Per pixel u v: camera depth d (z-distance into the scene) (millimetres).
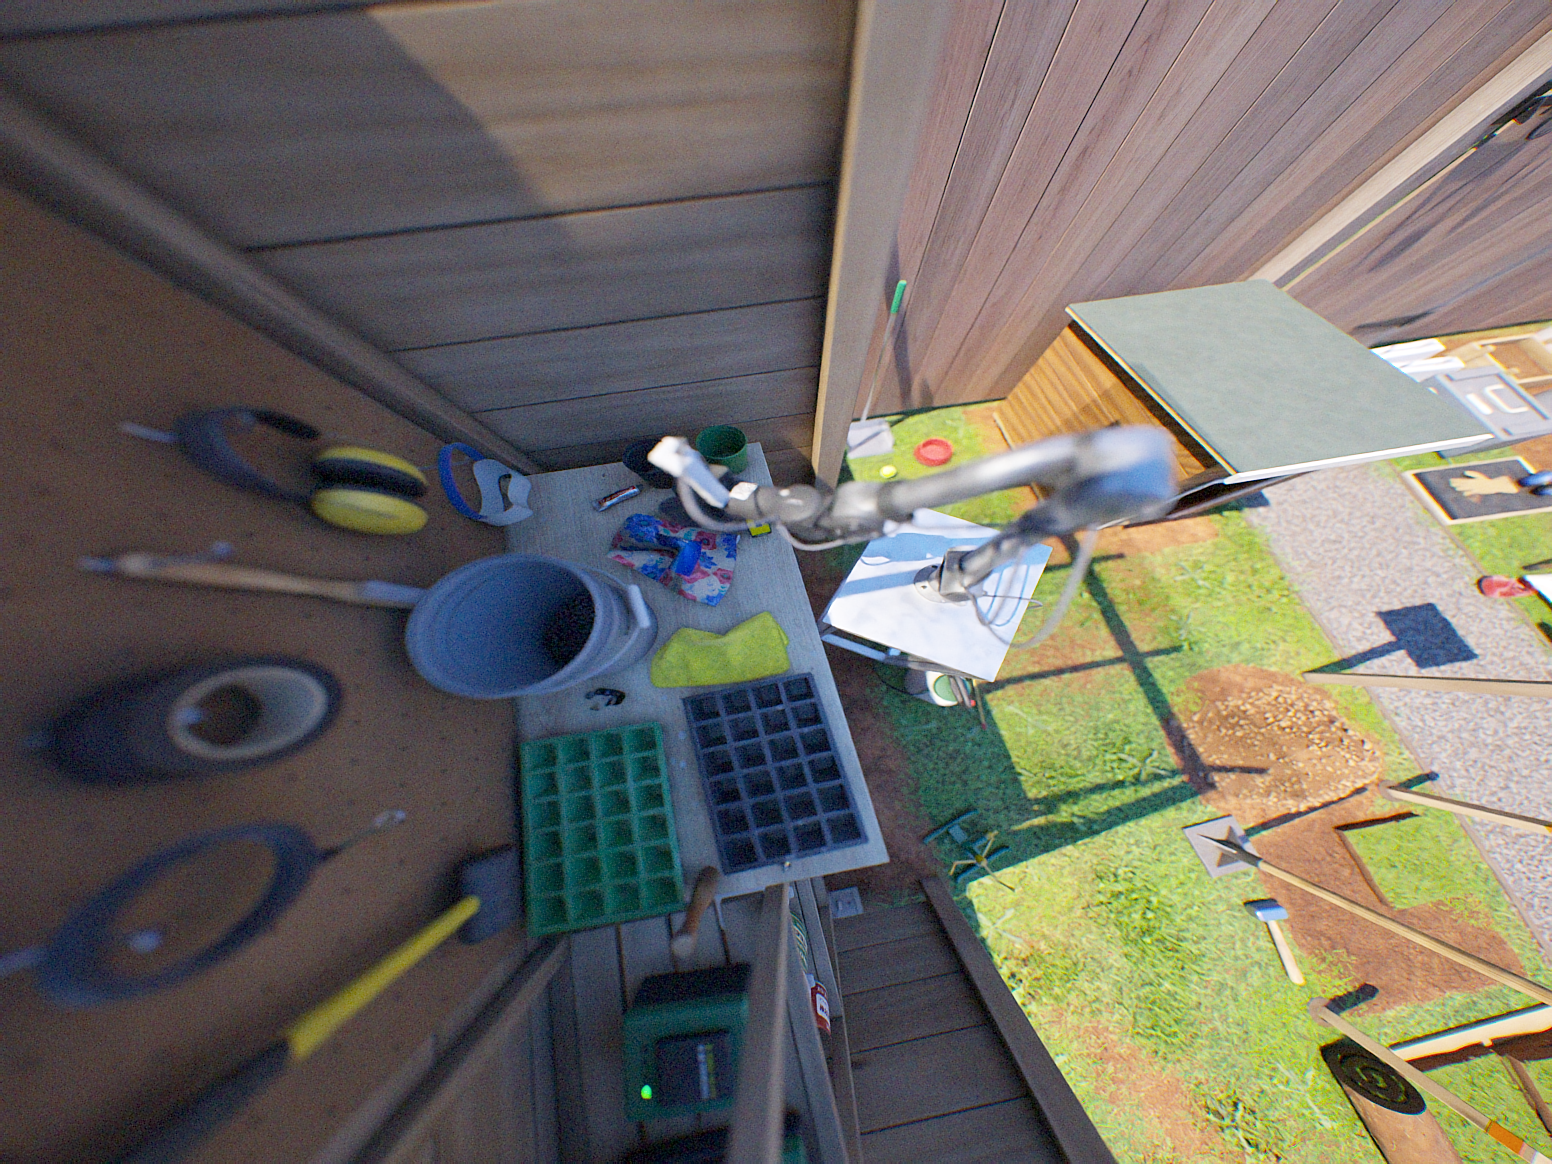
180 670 263
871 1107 720
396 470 444
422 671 440
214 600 327
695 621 692
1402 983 1206
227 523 349
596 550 736
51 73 278
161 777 246
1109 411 1260
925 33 302
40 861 228
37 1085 210
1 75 276
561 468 883
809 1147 512
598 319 537
